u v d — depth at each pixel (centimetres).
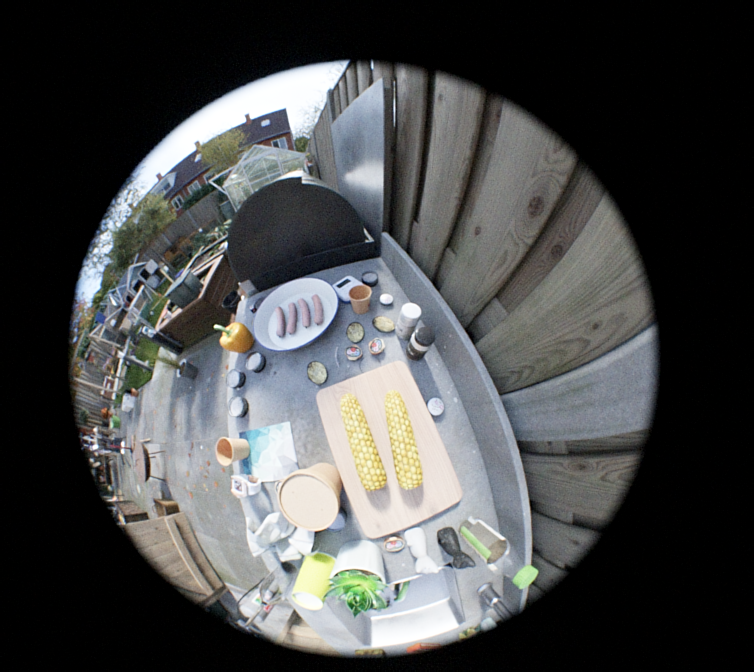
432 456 25.8
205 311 136.5
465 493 23.1
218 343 156.4
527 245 12.5
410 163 22.9
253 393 34.6
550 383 13.8
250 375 36.7
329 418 30.0
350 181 49.2
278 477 26.4
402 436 24.2
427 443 26.9
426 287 32.5
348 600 7.7
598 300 5.4
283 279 50.4
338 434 28.7
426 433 27.7
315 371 35.1
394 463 23.9
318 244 44.4
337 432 28.8
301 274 51.4
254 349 39.9
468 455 26.4
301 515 16.4
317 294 45.9
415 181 26.2
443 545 16.8
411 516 21.3
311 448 29.3
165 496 69.0
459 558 11.3
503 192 10.9
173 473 87.5
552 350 13.9
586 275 6.0
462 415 30.0
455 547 14.4
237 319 45.5
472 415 28.0
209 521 71.1
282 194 25.8
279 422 31.6
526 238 12.1
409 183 28.2
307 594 8.4
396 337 38.6
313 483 18.6
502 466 19.6
